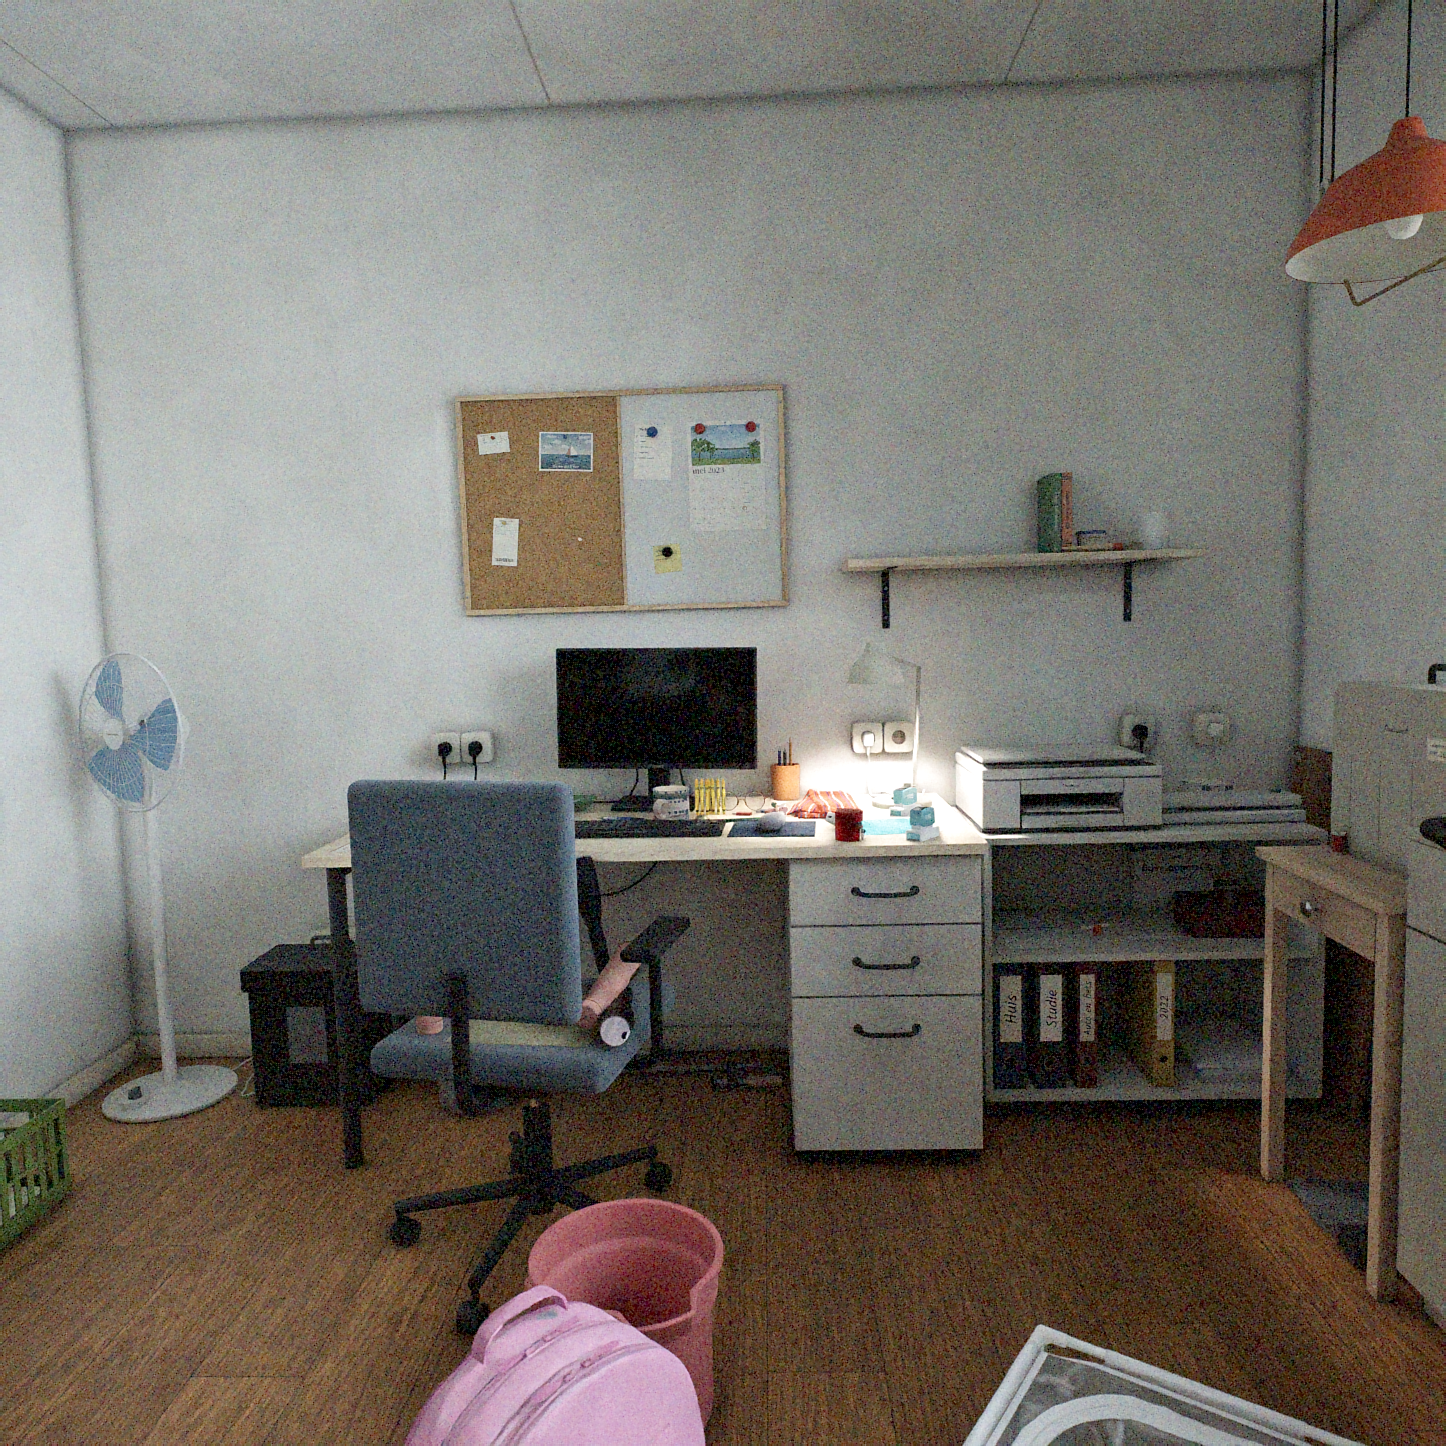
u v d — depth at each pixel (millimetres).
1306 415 2814
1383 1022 1807
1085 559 2659
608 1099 2734
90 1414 1669
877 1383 1686
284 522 2946
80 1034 2848
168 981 2806
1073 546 2685
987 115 2779
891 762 2944
